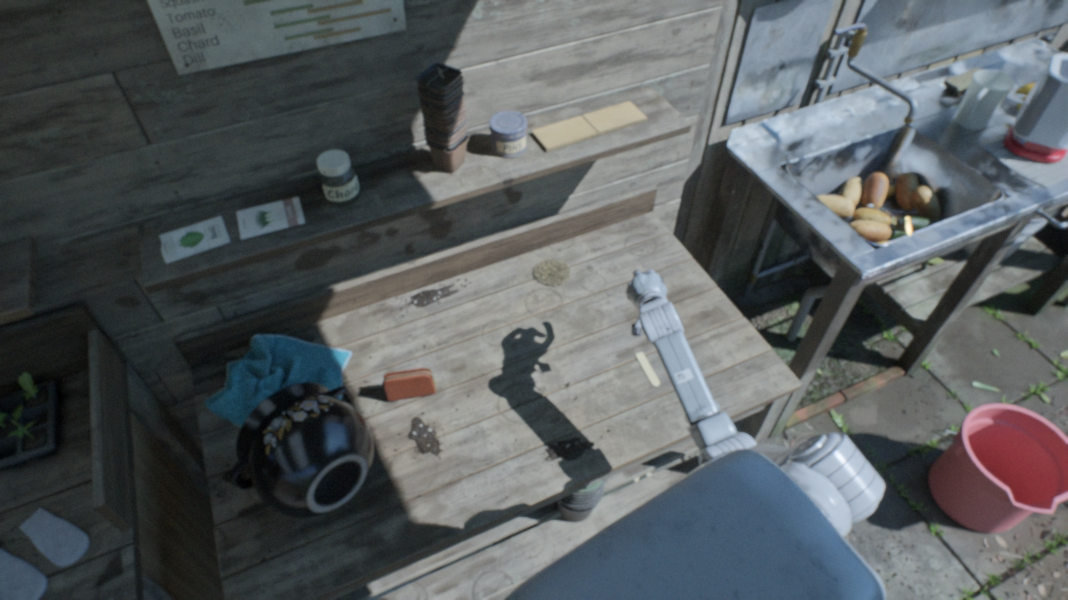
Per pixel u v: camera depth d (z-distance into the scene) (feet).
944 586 6.681
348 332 5.546
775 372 5.239
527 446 4.841
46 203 4.076
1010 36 7.600
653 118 5.130
